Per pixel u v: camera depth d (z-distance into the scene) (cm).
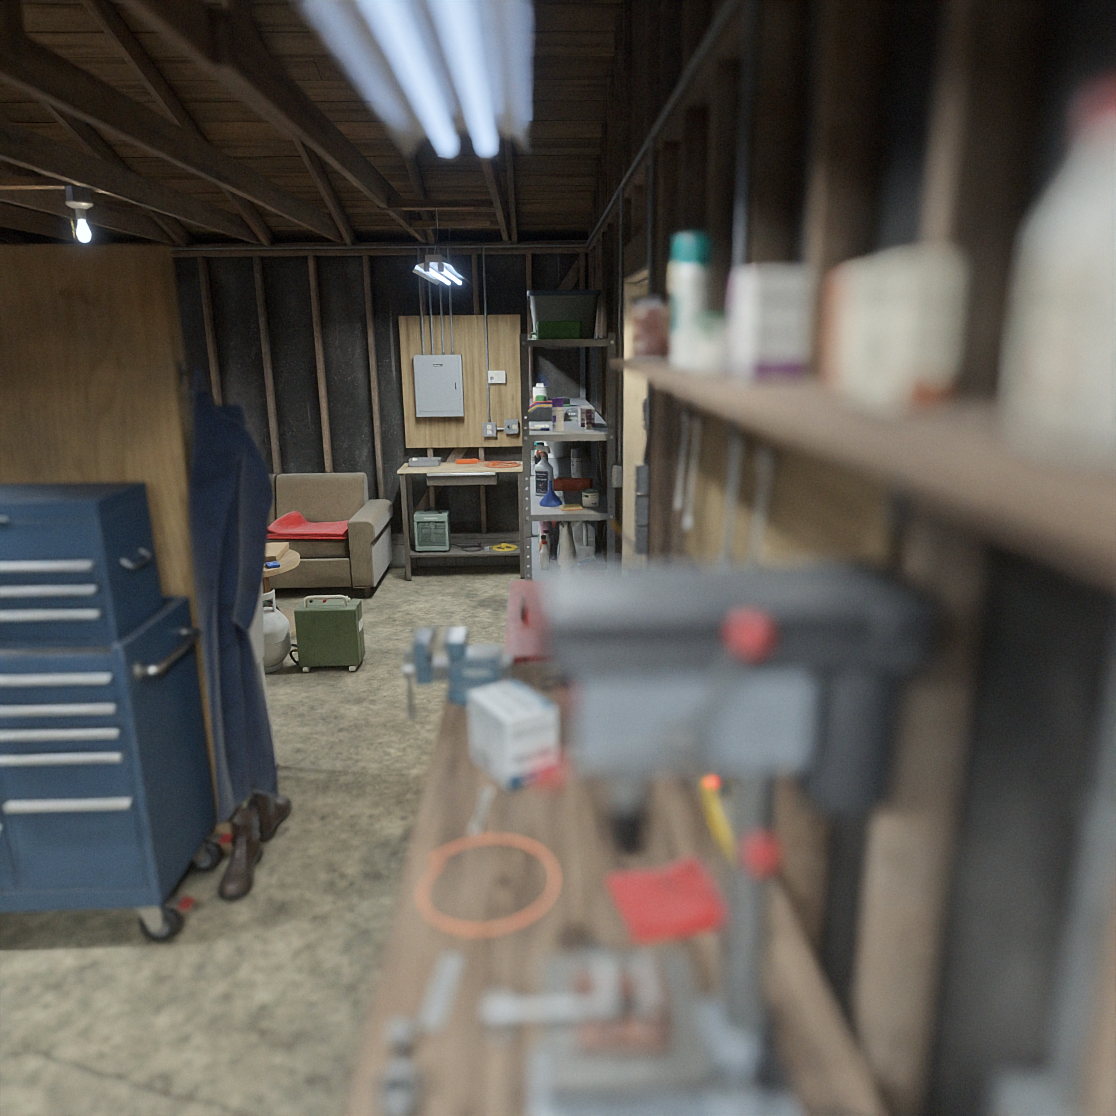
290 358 651.1
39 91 237.0
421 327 634.1
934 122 107.5
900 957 110.6
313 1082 212.0
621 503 420.0
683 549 263.8
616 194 397.5
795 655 76.4
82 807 241.7
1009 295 89.6
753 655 76.2
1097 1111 66.1
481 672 215.7
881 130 122.4
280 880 291.3
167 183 554.9
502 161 536.3
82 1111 204.7
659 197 278.6
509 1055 110.6
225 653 287.6
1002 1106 70.7
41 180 378.7
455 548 664.8
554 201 590.2
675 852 153.9
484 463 657.1
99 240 613.0
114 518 236.6
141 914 258.0
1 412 262.8
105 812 245.0
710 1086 85.9
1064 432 42.3
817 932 157.2
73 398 262.5
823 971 156.5
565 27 414.3
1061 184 82.4
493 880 146.5
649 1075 86.9
